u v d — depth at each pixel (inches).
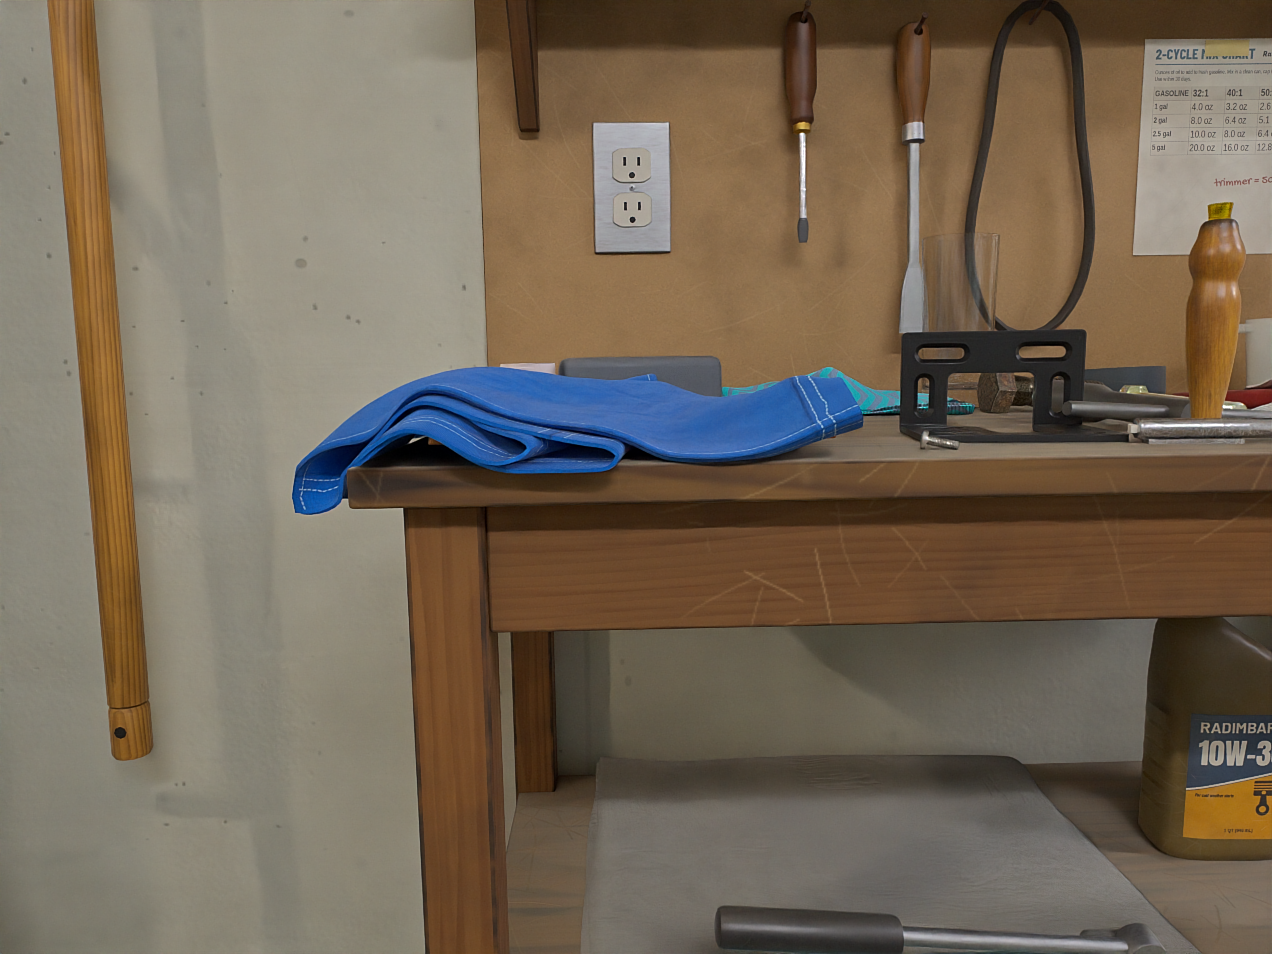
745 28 30.86
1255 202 32.01
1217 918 24.95
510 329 32.03
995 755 35.03
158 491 32.90
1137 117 31.56
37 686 33.76
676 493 15.65
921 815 30.30
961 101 31.35
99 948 35.22
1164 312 32.50
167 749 34.21
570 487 15.59
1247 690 26.83
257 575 33.40
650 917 24.86
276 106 31.21
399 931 35.42
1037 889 26.02
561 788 33.10
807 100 30.11
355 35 30.97
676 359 25.20
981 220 31.91
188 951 35.32
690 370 25.17
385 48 31.05
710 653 34.21
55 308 31.94
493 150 31.20
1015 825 29.52
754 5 30.77
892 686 34.55
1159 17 31.13
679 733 34.60
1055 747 35.04
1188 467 15.80
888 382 32.60
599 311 32.02
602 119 31.15
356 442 16.41
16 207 31.46
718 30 30.85
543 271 31.79
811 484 15.69
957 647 34.41
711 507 16.58
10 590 33.25
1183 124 31.59
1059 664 34.59
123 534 30.01
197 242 31.76
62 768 34.21
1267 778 27.14
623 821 29.99
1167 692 27.57
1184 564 16.94
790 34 30.07
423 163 31.58
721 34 30.87
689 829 29.62
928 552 16.79
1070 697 34.78
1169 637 27.50
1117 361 32.69
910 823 29.79
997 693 34.69
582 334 32.11
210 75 31.03
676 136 31.28
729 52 30.95
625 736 34.57
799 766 32.95
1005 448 17.02
